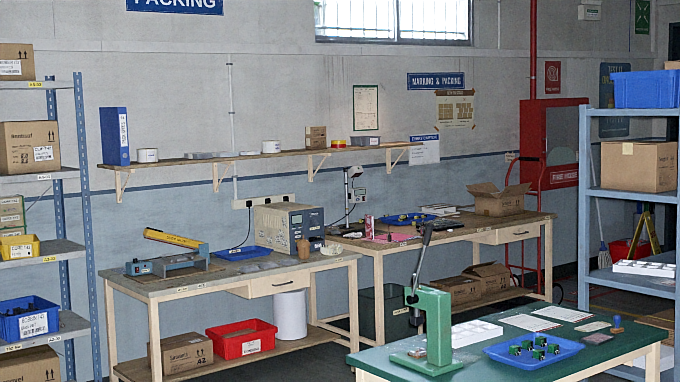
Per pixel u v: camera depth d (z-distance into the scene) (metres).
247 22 4.866
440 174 6.002
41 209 4.188
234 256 4.647
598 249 7.352
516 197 5.642
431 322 2.580
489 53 6.175
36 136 3.771
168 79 4.574
